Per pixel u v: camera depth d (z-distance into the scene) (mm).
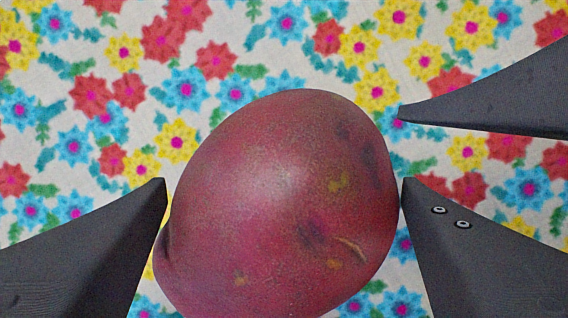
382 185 144
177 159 199
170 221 149
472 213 125
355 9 187
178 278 145
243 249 131
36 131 200
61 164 202
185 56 193
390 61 189
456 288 101
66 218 205
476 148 192
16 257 105
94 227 120
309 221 130
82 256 106
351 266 138
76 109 198
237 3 189
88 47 194
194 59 193
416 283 201
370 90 191
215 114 195
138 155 199
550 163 191
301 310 142
